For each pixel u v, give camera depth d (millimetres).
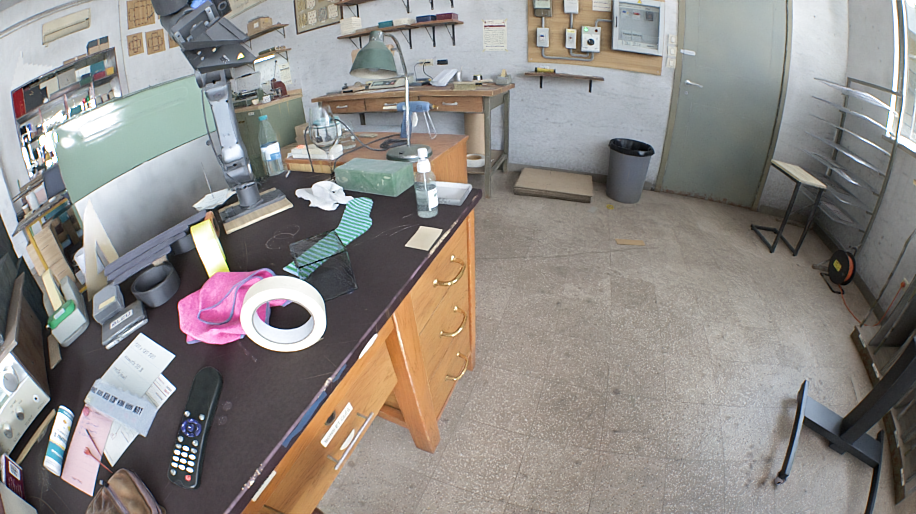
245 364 349
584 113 2481
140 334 365
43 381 182
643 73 2111
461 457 871
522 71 2493
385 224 663
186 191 1375
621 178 2273
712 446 736
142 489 151
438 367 804
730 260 1631
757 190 2092
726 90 1862
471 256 885
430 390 774
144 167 1095
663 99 2145
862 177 1127
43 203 1112
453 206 721
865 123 1007
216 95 555
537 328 1348
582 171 2749
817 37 1158
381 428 964
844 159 1355
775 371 901
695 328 1226
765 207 2117
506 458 859
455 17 2327
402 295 488
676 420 869
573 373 1127
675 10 1729
